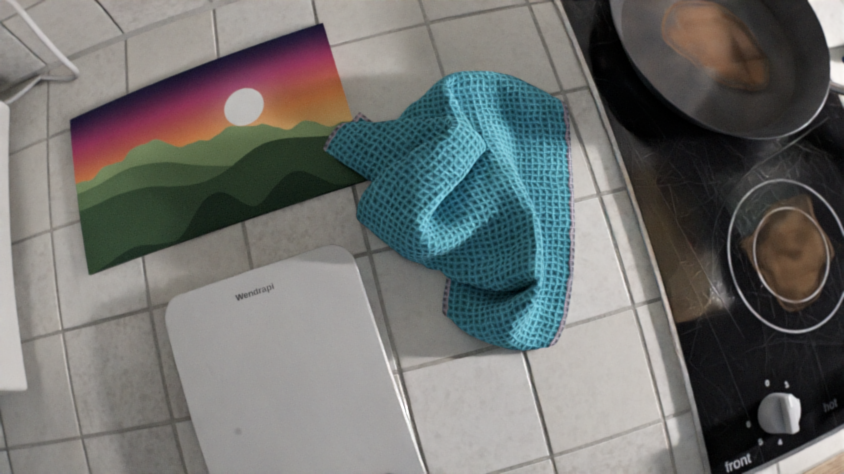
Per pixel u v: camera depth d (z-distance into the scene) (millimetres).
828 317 487
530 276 463
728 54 536
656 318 495
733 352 482
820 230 504
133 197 516
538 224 478
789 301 491
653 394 482
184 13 557
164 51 552
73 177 525
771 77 533
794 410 439
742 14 548
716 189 513
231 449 457
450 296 494
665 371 486
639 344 491
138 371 487
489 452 474
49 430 474
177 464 470
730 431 468
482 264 489
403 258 507
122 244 507
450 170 470
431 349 492
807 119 483
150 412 480
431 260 498
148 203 515
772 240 503
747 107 525
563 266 501
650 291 500
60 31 508
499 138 511
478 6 558
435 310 498
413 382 486
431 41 551
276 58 543
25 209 519
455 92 514
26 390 482
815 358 479
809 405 470
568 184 516
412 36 551
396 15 556
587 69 538
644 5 548
